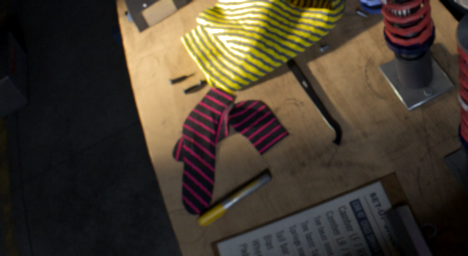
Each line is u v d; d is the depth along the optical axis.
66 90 2.129
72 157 1.908
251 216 0.847
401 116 0.957
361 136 0.936
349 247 0.807
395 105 0.972
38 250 1.637
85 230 1.706
